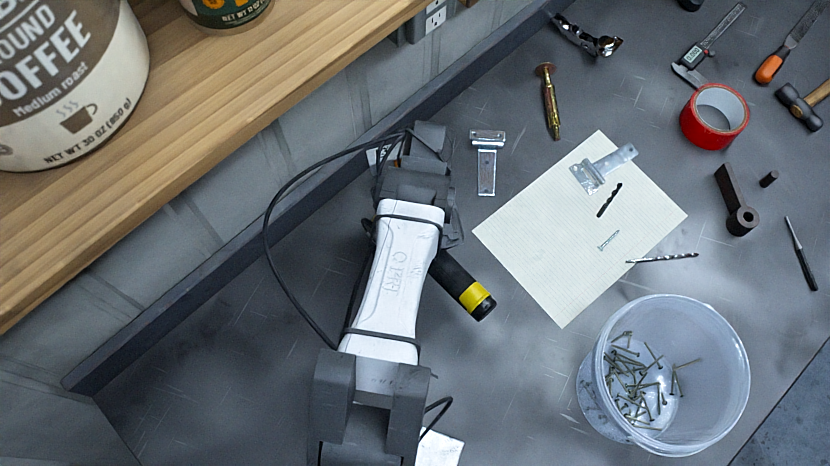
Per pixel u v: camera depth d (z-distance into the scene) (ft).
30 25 0.989
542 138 3.662
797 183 3.584
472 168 3.588
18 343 2.562
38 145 1.209
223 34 1.429
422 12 2.624
